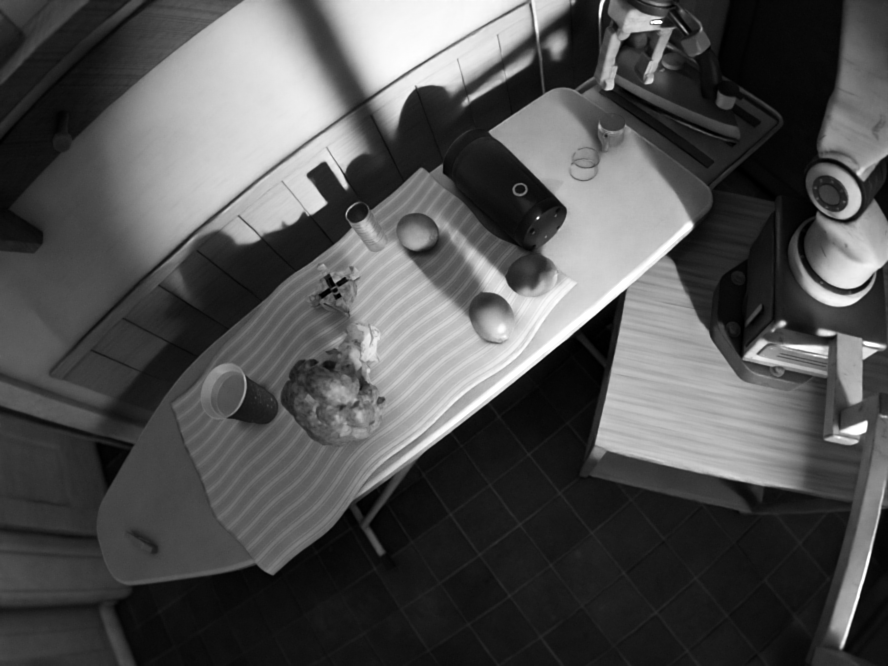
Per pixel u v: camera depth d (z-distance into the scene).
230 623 1.401
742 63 1.230
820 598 1.022
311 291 0.760
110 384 0.809
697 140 0.724
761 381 0.652
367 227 0.699
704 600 1.124
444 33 0.728
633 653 1.115
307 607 1.376
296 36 0.589
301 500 0.624
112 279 0.672
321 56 0.636
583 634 1.172
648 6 0.451
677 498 1.262
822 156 0.394
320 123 0.725
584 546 1.276
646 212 0.674
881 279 0.479
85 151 0.510
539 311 0.652
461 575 1.323
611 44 0.520
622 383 0.729
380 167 0.868
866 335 0.461
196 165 0.639
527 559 1.299
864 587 0.988
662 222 0.662
